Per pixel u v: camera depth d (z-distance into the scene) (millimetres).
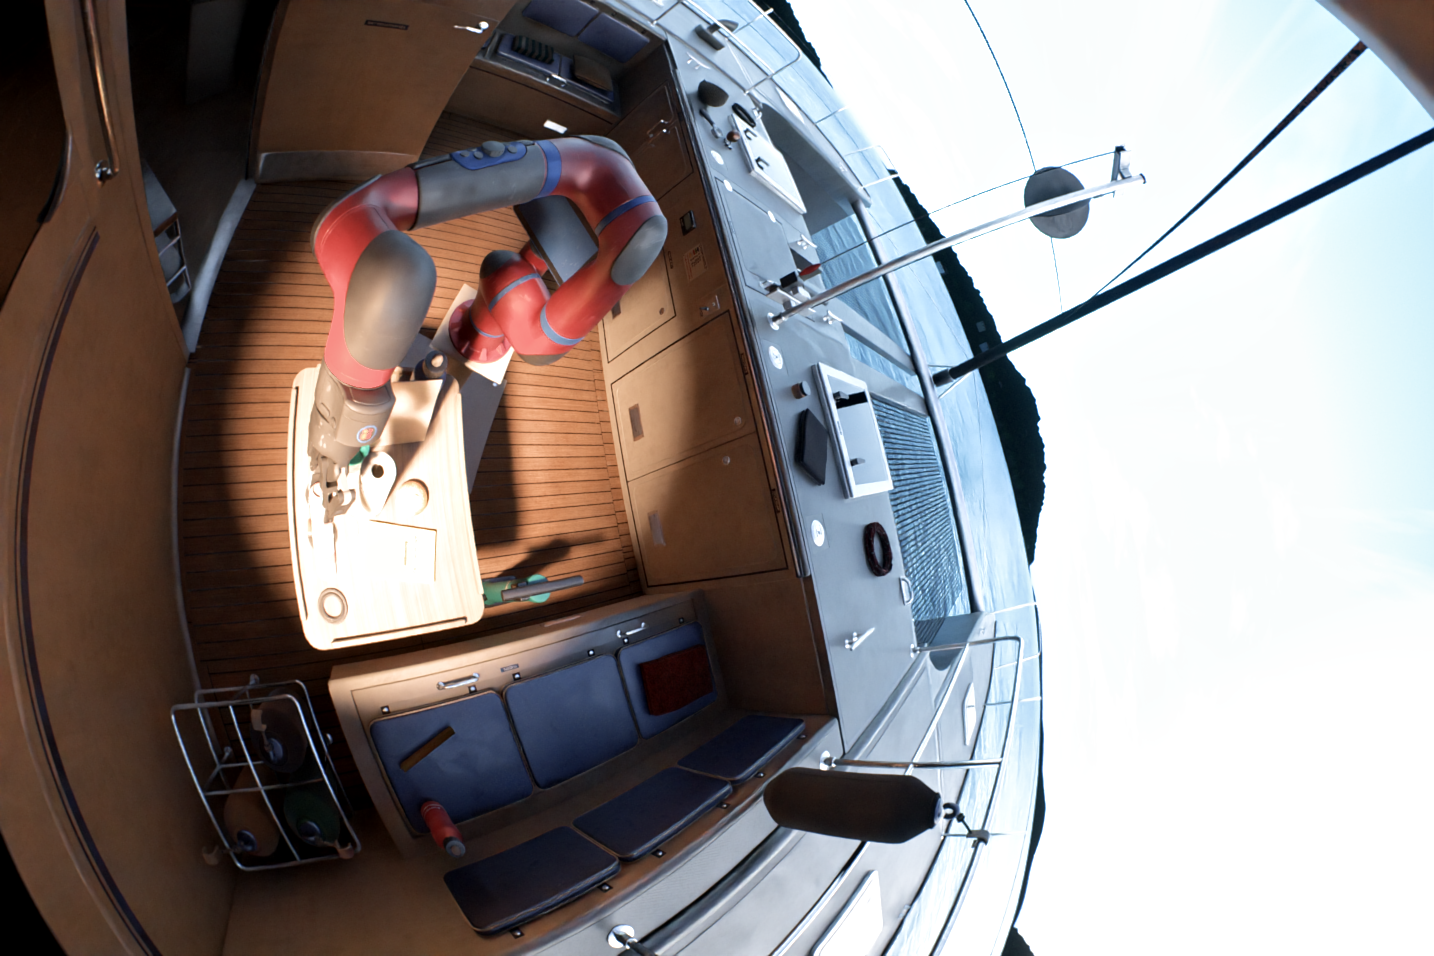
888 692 1741
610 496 2027
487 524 1512
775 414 1505
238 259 650
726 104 2135
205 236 467
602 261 581
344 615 567
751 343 1525
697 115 1738
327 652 880
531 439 1756
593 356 2137
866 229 5243
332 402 271
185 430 513
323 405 271
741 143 2015
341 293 233
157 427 347
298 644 794
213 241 512
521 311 782
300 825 365
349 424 278
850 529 1761
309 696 766
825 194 4484
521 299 777
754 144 2323
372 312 244
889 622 1891
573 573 1768
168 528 412
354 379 273
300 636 809
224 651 531
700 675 1497
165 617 311
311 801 449
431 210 330
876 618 1782
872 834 706
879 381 3554
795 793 864
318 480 361
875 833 701
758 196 1981
